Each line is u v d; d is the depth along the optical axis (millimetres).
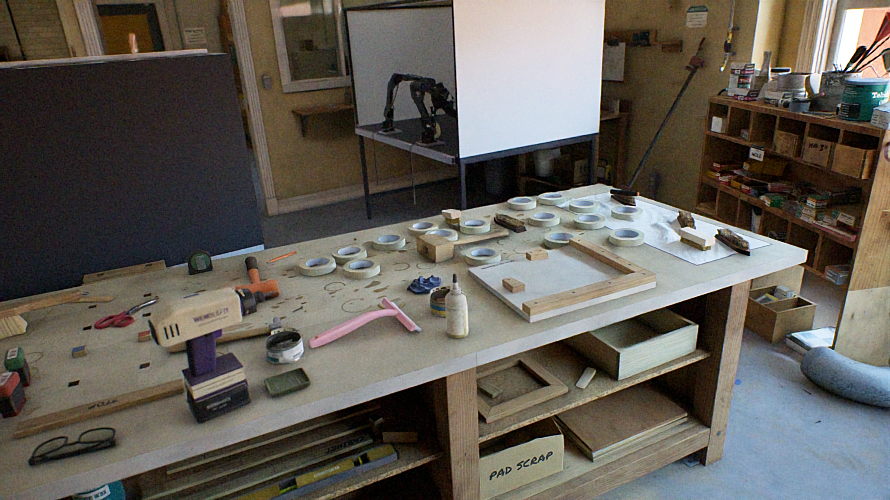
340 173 5602
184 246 2289
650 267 1755
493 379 1903
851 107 2386
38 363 1416
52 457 1076
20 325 1560
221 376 1162
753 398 2486
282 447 1629
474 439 1571
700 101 3870
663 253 1851
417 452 1597
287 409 1190
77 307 1705
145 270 1977
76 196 2036
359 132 4707
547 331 1436
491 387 1842
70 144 1982
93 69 1957
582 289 1544
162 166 2161
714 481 2062
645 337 2087
